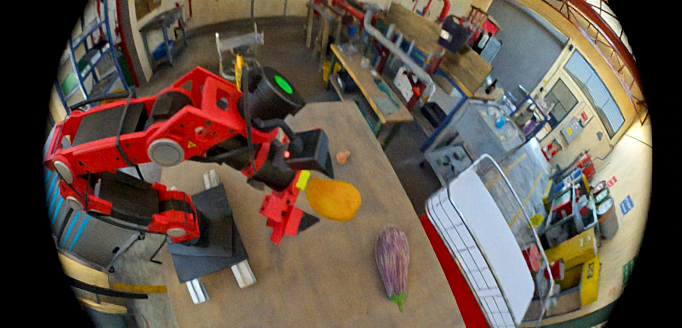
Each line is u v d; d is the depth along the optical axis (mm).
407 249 454
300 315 367
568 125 2682
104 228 371
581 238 805
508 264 763
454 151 1840
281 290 394
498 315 565
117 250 486
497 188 2022
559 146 3073
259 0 3014
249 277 359
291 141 184
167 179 441
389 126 2036
